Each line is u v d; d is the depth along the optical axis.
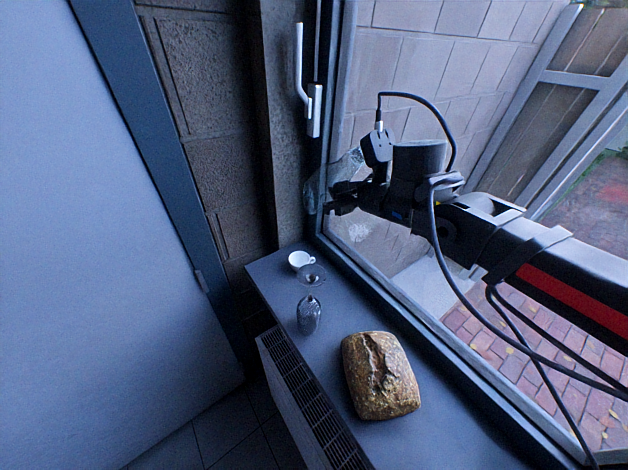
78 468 0.914
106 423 0.859
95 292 0.556
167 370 0.895
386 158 0.328
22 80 0.325
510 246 0.207
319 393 0.663
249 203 0.694
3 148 0.349
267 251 0.872
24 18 0.299
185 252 0.642
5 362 0.526
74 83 0.354
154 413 1.014
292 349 0.767
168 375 0.917
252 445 1.206
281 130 0.546
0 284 0.440
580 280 0.174
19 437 0.664
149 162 0.464
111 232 0.503
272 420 1.288
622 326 0.163
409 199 0.289
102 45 0.344
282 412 1.048
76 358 0.628
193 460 1.153
